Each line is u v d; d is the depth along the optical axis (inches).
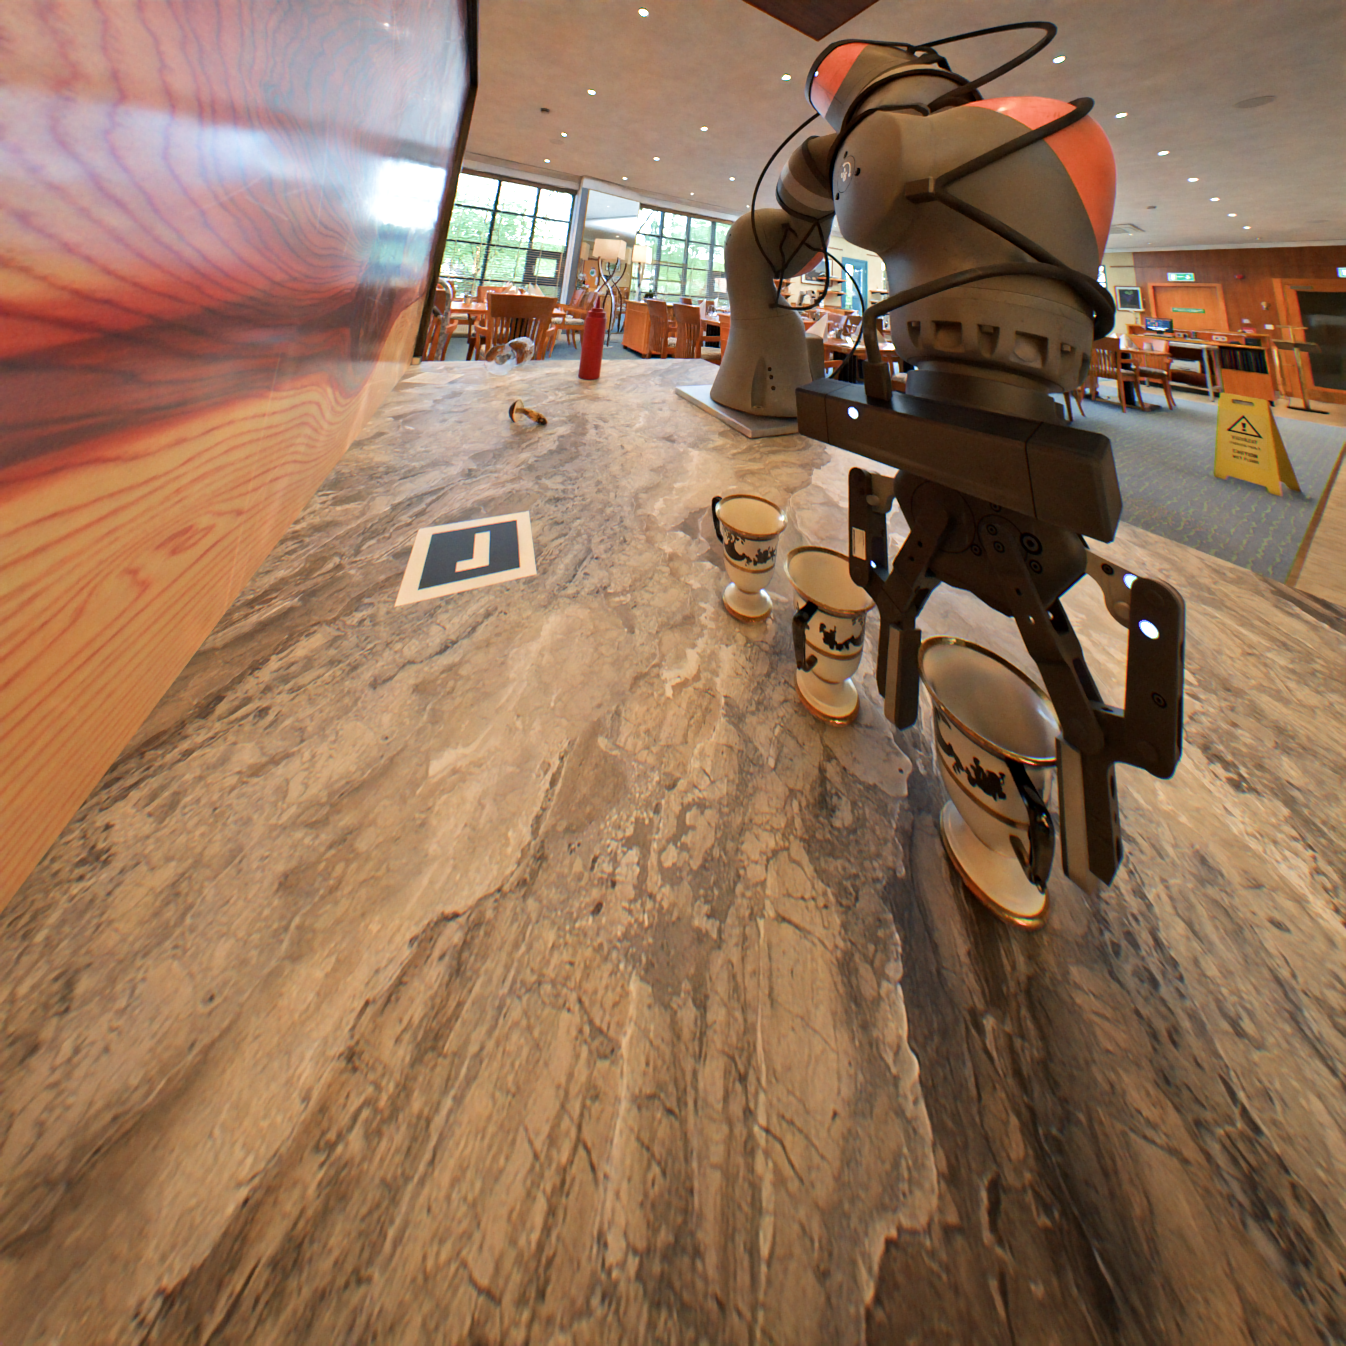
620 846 6.60
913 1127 4.53
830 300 403.66
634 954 5.54
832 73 20.75
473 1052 4.75
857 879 6.45
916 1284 3.80
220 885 5.84
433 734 7.96
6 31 3.77
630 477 19.37
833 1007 5.26
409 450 20.24
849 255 426.77
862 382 205.08
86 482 5.52
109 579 6.24
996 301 8.03
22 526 4.77
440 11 22.29
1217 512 88.88
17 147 4.02
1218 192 208.37
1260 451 106.03
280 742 7.62
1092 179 8.65
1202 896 6.59
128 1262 3.63
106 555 6.10
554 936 5.64
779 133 181.07
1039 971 5.69
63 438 5.07
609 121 183.78
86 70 4.53
